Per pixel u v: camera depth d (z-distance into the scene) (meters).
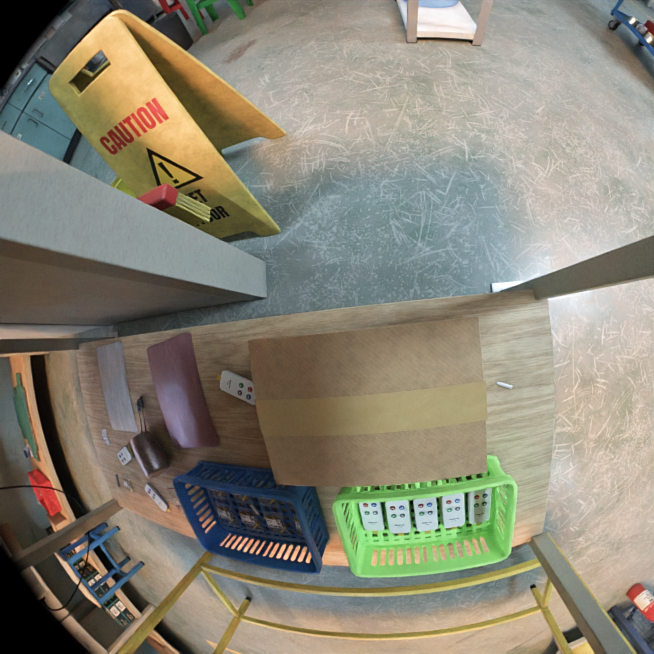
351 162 0.644
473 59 0.660
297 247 0.637
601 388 0.626
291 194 0.642
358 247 0.637
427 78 0.655
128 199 0.203
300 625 0.592
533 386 0.448
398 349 0.291
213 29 0.683
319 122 0.649
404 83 0.654
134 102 0.186
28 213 0.065
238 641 0.575
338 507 0.353
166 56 0.181
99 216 0.161
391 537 0.427
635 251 0.203
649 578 0.585
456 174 0.643
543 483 0.441
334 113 0.650
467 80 0.656
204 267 0.384
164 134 0.271
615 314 0.632
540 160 0.646
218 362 0.449
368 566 0.362
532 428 0.445
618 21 0.577
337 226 0.639
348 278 0.635
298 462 0.286
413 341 0.291
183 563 0.599
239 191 0.463
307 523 0.360
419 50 0.661
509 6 0.682
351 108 0.651
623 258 0.223
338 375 0.290
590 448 0.620
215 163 0.375
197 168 0.370
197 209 0.361
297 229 0.639
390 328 0.291
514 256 0.636
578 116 0.654
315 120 0.650
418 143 0.646
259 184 0.643
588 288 0.298
